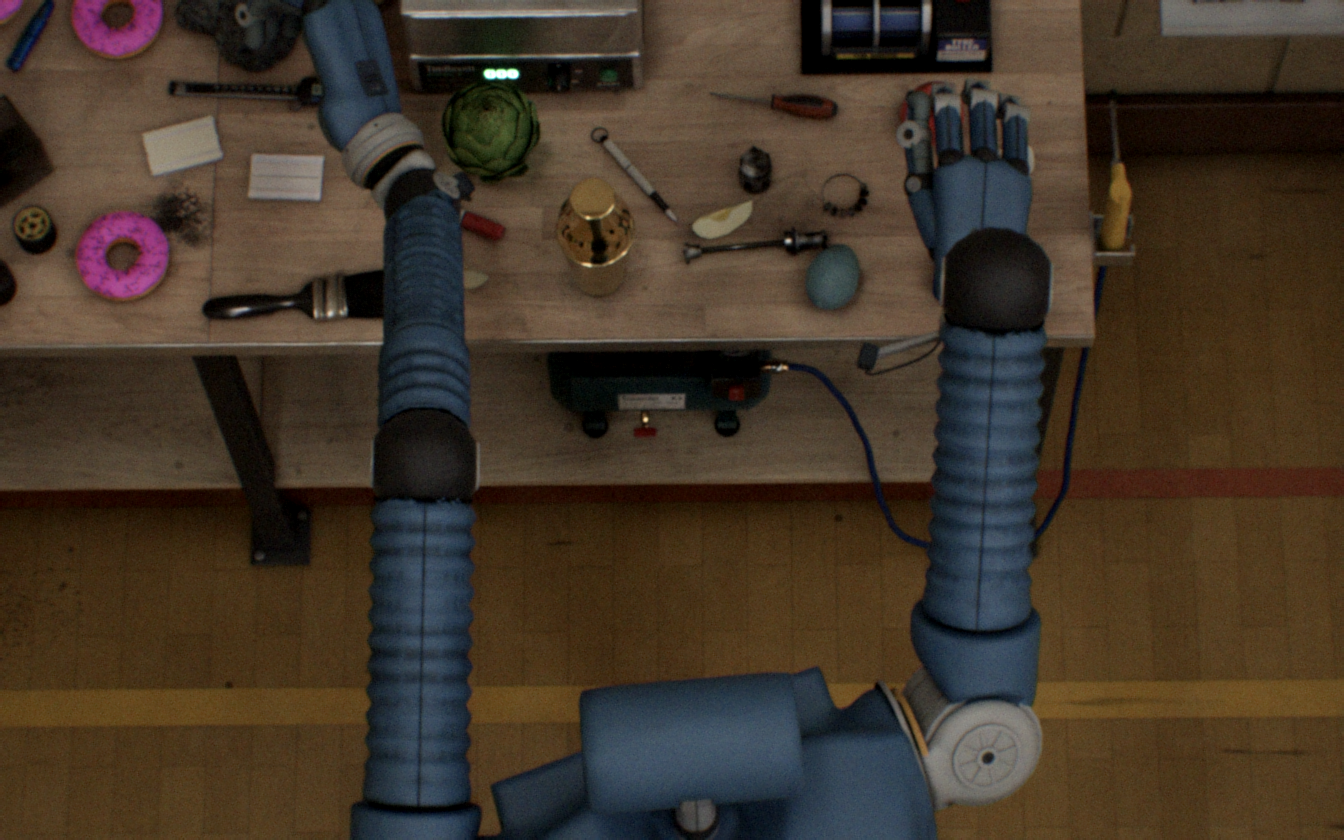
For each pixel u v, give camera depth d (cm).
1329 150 512.7
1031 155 420.7
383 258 381.1
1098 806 482.7
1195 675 488.5
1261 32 448.1
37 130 424.4
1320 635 490.0
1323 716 486.2
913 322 414.1
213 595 495.0
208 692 490.3
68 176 422.3
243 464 464.1
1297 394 501.8
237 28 422.6
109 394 478.6
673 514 497.6
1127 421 500.9
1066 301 414.6
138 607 494.6
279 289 417.0
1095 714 486.8
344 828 483.7
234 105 424.9
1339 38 484.7
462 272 378.0
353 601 494.3
